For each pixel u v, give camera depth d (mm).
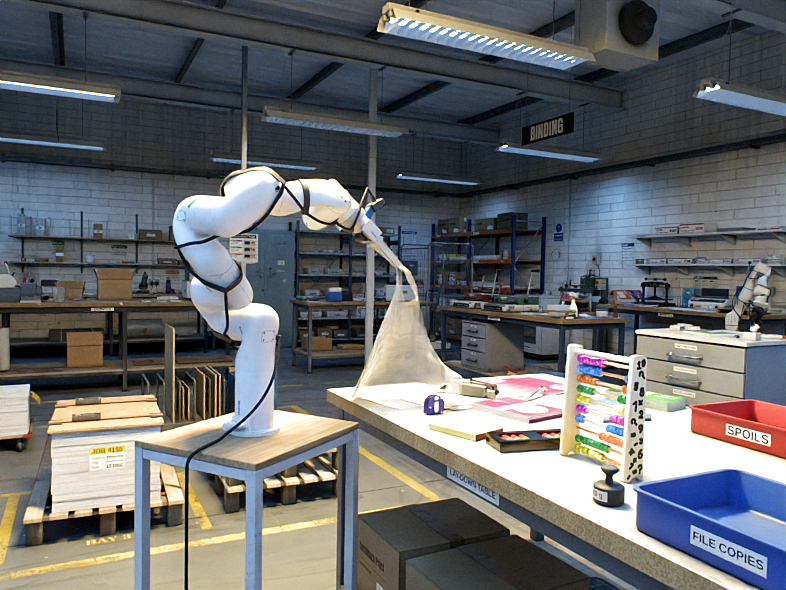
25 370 6014
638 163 7866
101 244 9117
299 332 10056
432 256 11484
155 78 8691
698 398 3566
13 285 5879
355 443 1651
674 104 7596
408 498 3443
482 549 1777
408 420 1648
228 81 8695
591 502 1080
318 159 10535
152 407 3252
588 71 7980
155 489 2963
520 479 1194
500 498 1273
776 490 1004
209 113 9709
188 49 7461
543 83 7722
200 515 3153
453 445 1419
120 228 9219
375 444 4497
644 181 7996
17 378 5805
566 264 9271
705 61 7218
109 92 5471
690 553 878
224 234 1338
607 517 1015
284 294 9874
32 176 8688
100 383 6616
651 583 939
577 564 2219
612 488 1060
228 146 9862
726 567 828
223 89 8567
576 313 5589
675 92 7580
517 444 1376
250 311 1511
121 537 2880
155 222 9431
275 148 10198
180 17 5805
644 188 7997
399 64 6832
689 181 7410
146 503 1467
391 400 1894
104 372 6133
